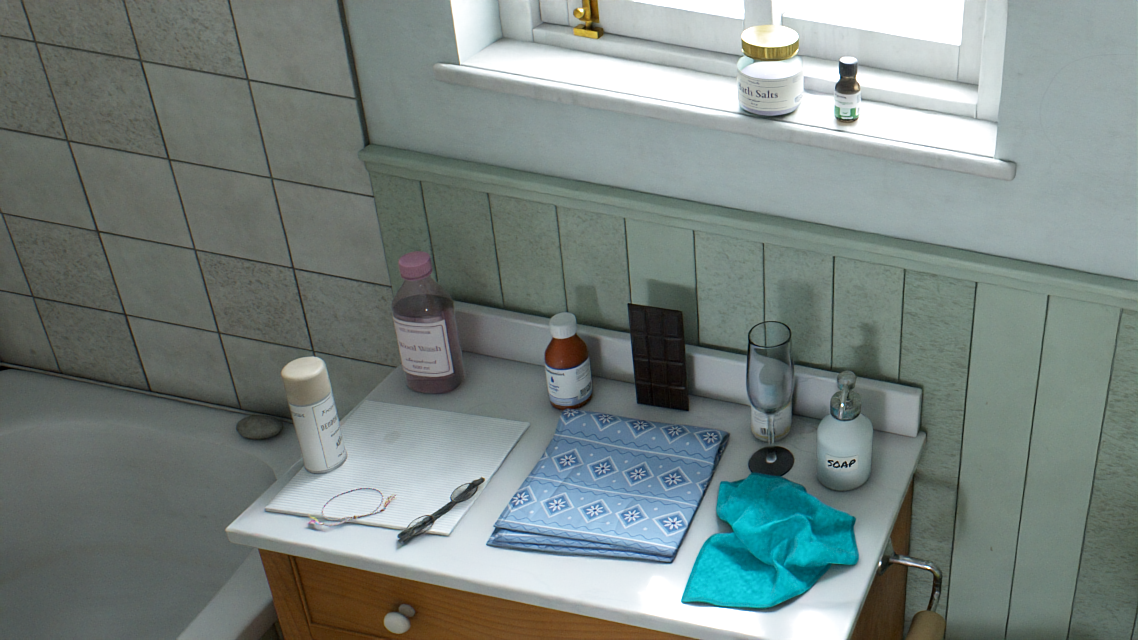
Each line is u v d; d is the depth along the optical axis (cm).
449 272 162.0
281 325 171.7
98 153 161.6
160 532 183.2
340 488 140.4
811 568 138.7
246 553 182.3
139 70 154.0
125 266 170.7
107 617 186.4
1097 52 134.8
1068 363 154.1
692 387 161.5
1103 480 162.5
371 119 153.6
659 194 152.6
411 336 151.8
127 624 186.6
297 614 142.5
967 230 148.5
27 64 156.2
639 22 154.0
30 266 173.4
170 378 180.2
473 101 150.0
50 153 162.7
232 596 152.7
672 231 153.4
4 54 156.0
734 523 138.8
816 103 149.6
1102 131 139.4
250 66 151.2
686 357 159.1
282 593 141.1
